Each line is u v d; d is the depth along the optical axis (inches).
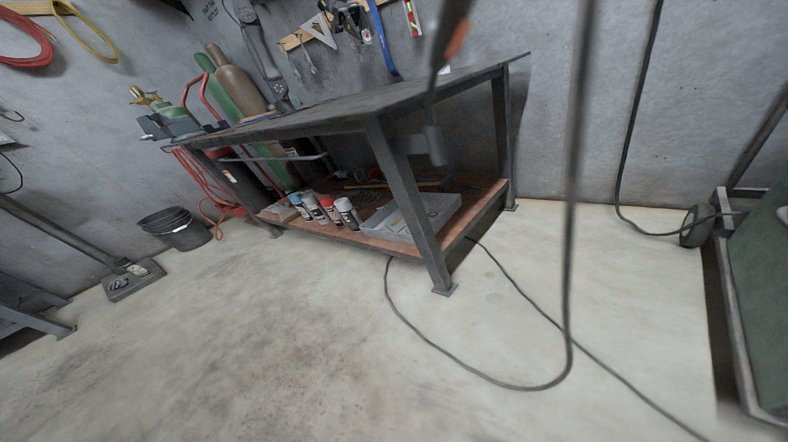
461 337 33.55
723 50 29.80
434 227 38.91
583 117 8.28
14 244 60.73
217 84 75.53
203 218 87.80
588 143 43.99
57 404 39.45
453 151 59.41
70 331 55.01
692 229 33.96
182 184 81.55
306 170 84.10
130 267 63.30
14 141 56.57
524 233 48.46
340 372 33.26
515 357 29.89
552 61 38.40
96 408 37.19
